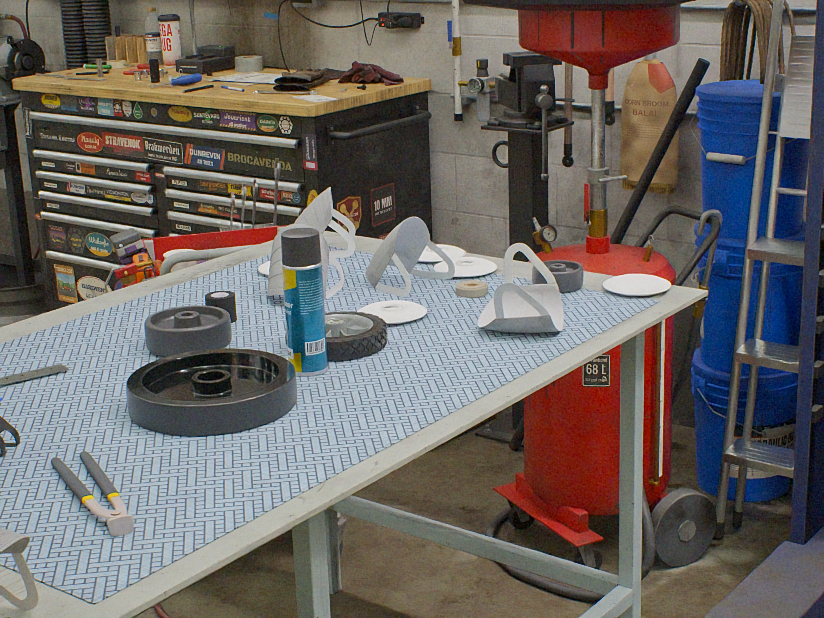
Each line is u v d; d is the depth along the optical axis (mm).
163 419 2024
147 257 3614
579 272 2648
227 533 1719
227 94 4402
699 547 3513
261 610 3373
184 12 5278
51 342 2474
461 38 4529
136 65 5203
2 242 6388
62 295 5165
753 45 3877
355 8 4766
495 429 4398
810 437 3264
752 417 3594
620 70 4203
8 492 1858
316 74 4477
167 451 1973
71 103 4844
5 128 5533
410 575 3514
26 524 1761
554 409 3412
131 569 1633
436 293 2677
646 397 3383
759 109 3498
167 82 4613
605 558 3562
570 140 4212
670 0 2942
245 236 3928
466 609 3340
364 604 3382
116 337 2488
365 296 2676
